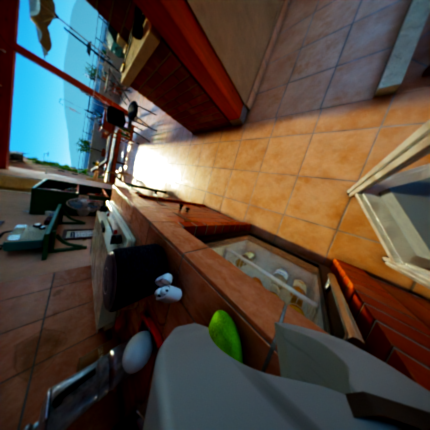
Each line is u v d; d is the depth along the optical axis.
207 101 1.095
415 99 0.607
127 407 0.365
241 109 1.171
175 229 0.376
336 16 0.908
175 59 0.804
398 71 0.620
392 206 0.505
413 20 0.623
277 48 1.182
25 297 0.592
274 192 0.999
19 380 0.386
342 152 0.759
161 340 0.277
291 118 0.966
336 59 0.850
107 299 0.216
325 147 0.815
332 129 0.800
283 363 0.081
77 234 1.165
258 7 0.963
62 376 0.414
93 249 0.698
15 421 0.329
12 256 0.781
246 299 0.184
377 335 0.248
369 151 0.688
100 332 0.547
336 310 0.333
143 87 1.155
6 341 0.451
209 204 1.468
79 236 1.145
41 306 0.576
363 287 0.426
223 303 0.183
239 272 0.249
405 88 0.798
